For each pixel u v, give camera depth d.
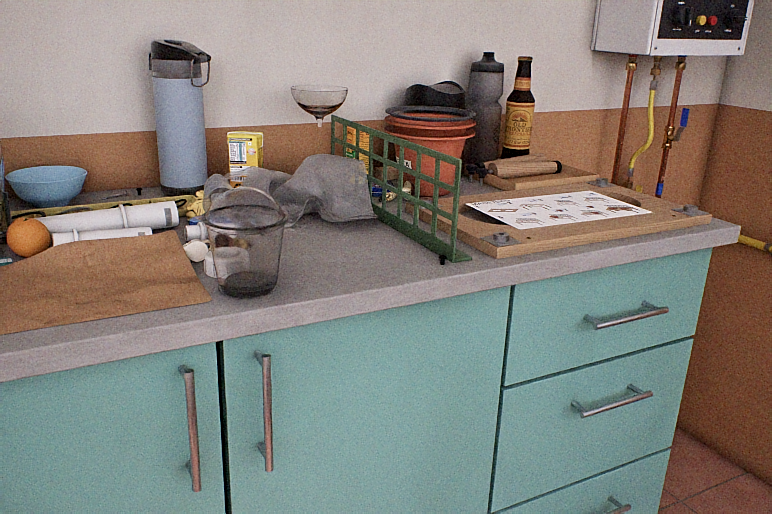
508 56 1.532
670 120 1.751
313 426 0.895
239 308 0.764
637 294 1.122
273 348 0.829
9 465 0.722
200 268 0.875
